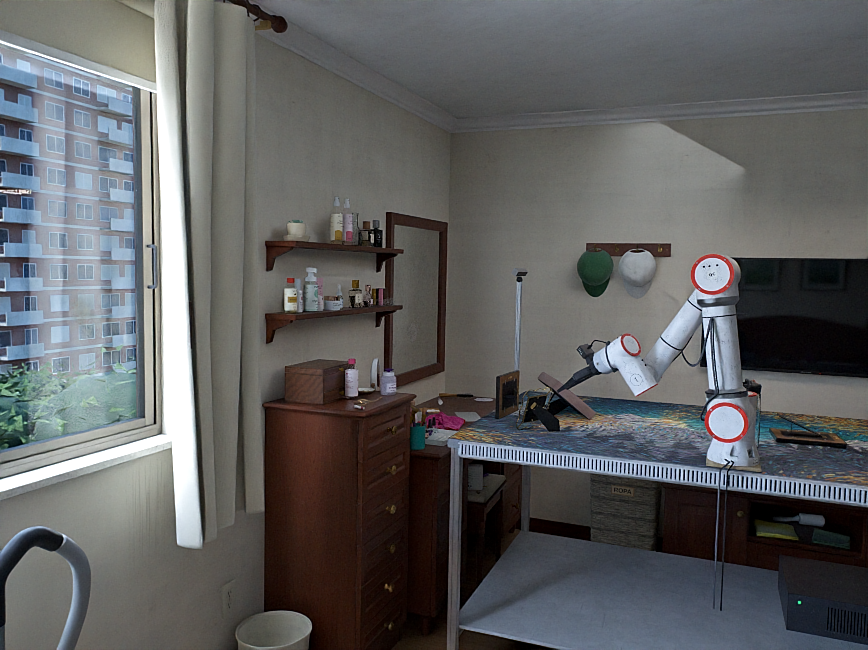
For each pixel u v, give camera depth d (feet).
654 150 12.320
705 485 7.226
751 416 6.894
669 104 12.000
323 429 8.262
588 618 8.650
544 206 13.092
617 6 7.672
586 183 12.784
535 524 13.511
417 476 9.492
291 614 8.372
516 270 10.157
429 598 9.542
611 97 11.620
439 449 9.588
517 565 10.146
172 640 7.311
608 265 12.445
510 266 13.406
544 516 13.476
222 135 6.545
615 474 7.540
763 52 9.172
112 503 6.497
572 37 8.700
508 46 9.090
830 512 11.612
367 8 7.873
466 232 13.687
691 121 12.072
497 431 8.560
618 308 12.717
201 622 7.707
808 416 9.920
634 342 7.448
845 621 8.275
